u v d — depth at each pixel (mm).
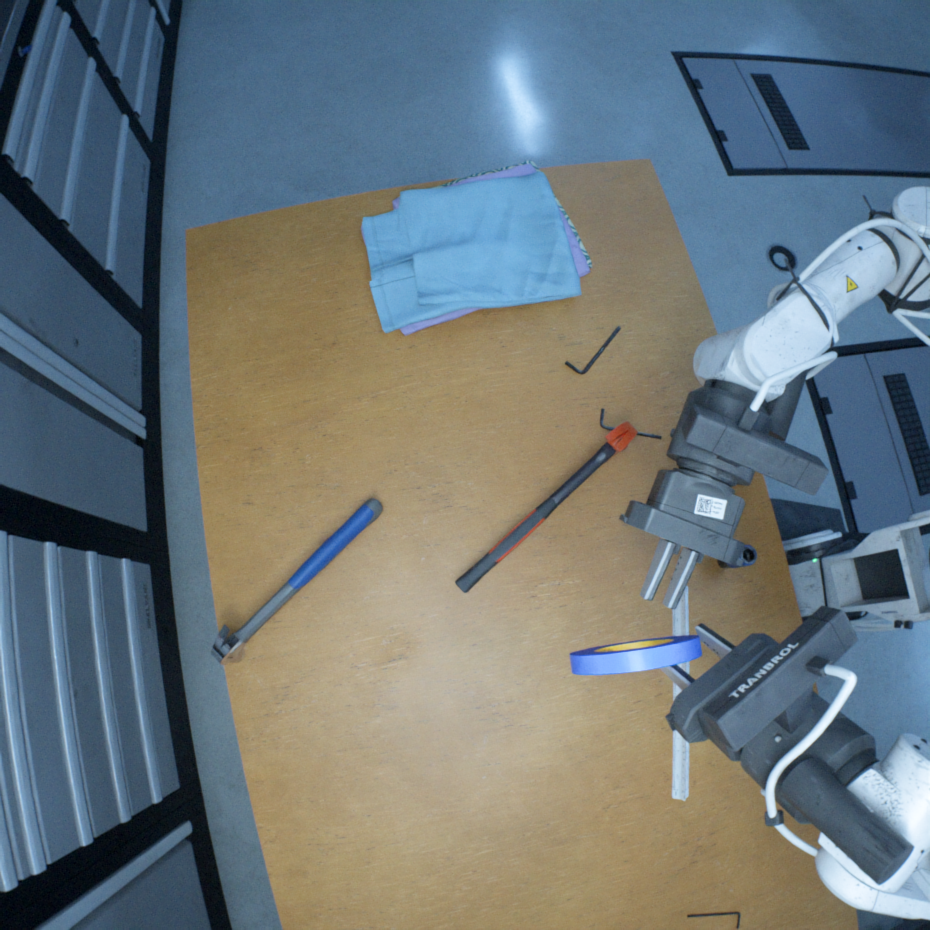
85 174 1360
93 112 1402
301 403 960
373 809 821
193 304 991
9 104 1005
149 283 1762
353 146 2019
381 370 980
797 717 408
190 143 1998
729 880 816
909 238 546
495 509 937
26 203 1086
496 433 965
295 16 2185
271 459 935
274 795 816
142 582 1453
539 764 850
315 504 923
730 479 563
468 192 1019
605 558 928
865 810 335
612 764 855
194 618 1617
